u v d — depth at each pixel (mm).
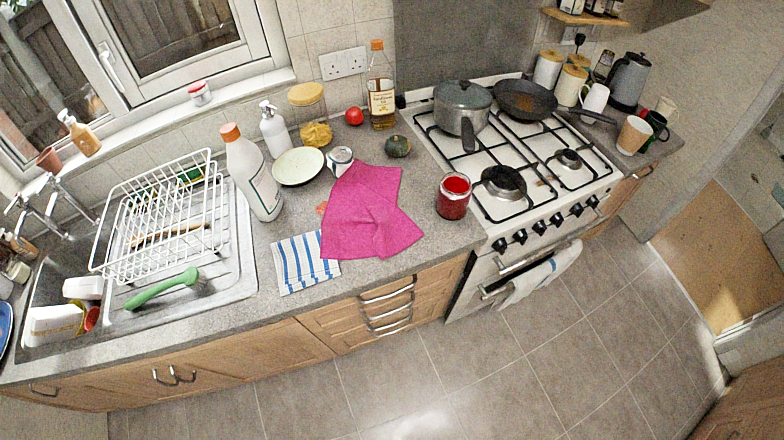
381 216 655
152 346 500
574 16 800
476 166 818
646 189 1420
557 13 804
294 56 745
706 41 778
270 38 754
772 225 1449
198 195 774
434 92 824
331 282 590
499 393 1150
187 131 775
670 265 1418
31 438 540
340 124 918
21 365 421
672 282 1347
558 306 1374
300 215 701
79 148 634
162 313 547
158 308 560
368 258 620
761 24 496
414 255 618
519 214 690
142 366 634
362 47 788
